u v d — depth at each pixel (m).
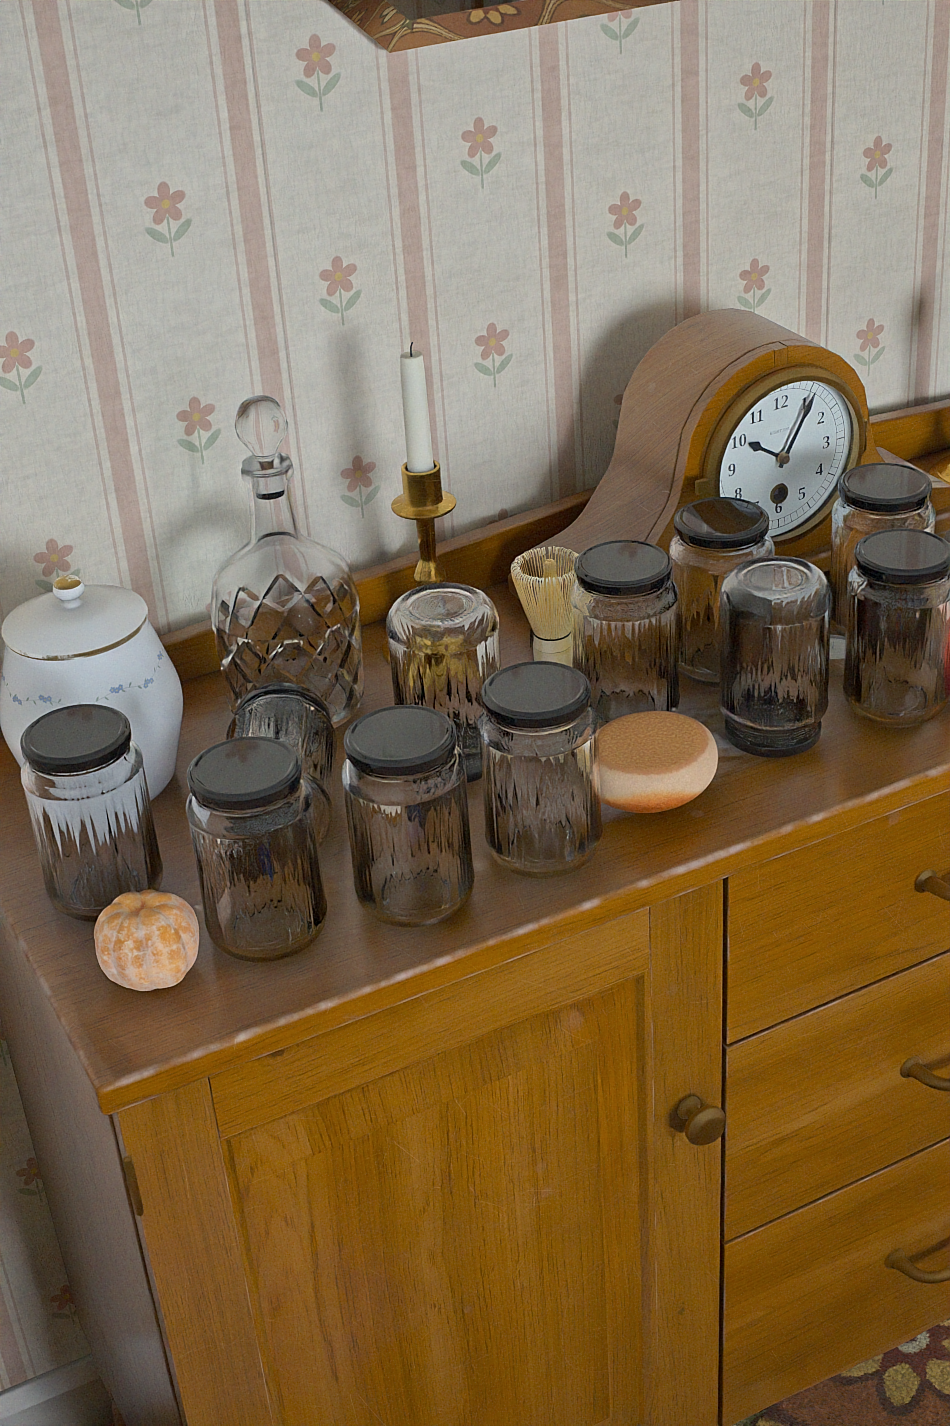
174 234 1.455
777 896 1.415
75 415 1.483
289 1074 1.267
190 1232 1.289
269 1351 1.390
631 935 1.360
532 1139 1.410
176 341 1.495
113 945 1.226
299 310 1.532
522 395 1.667
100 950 1.232
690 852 1.348
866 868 1.448
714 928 1.398
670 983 1.402
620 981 1.378
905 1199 1.674
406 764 1.219
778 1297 1.650
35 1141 1.716
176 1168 1.257
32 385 1.456
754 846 1.358
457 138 1.529
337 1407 1.444
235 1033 1.216
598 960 1.356
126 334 1.473
